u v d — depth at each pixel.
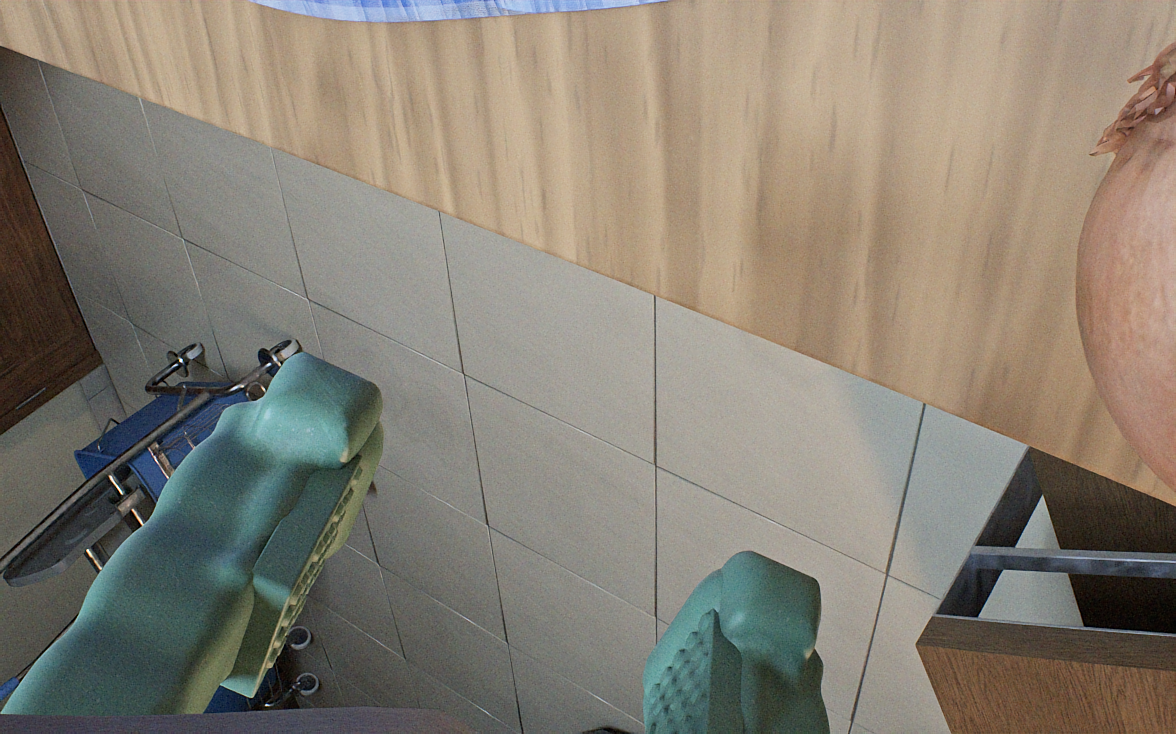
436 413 2.081
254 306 2.285
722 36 0.222
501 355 1.844
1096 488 1.068
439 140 0.294
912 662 1.661
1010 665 0.871
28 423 2.917
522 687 2.576
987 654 0.880
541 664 2.441
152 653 0.116
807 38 0.211
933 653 0.920
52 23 0.387
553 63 0.254
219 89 0.344
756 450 1.598
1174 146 0.128
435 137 0.294
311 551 0.136
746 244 0.251
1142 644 0.805
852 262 0.236
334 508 0.144
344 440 0.148
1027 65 0.187
